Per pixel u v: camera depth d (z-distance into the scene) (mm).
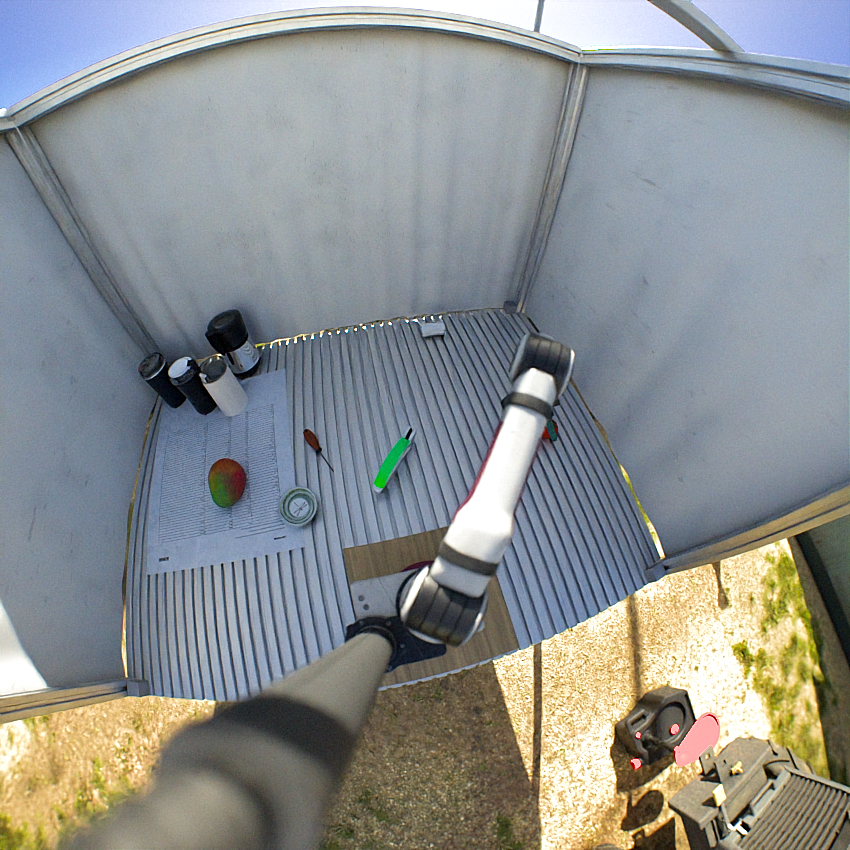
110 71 188
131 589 485
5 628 167
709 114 241
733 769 367
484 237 851
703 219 353
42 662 203
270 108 410
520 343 337
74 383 455
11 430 274
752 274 302
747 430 374
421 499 692
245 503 655
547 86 462
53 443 377
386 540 635
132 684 336
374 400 843
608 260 636
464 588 277
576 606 551
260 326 904
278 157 512
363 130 517
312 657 479
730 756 432
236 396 760
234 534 609
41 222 299
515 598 578
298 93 401
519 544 636
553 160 634
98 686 268
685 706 780
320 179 593
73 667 255
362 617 372
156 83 264
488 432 800
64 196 321
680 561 507
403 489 704
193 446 729
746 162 229
